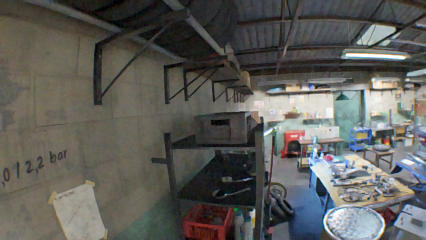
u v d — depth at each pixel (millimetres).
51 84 465
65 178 494
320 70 5493
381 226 749
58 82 495
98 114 696
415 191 1584
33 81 390
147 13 545
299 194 3083
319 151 5148
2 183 238
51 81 464
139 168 946
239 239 1009
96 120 683
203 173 1461
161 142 1199
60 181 469
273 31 3625
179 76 1514
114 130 790
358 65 4947
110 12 476
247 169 1452
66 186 490
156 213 1035
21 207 282
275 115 6090
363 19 2414
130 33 589
